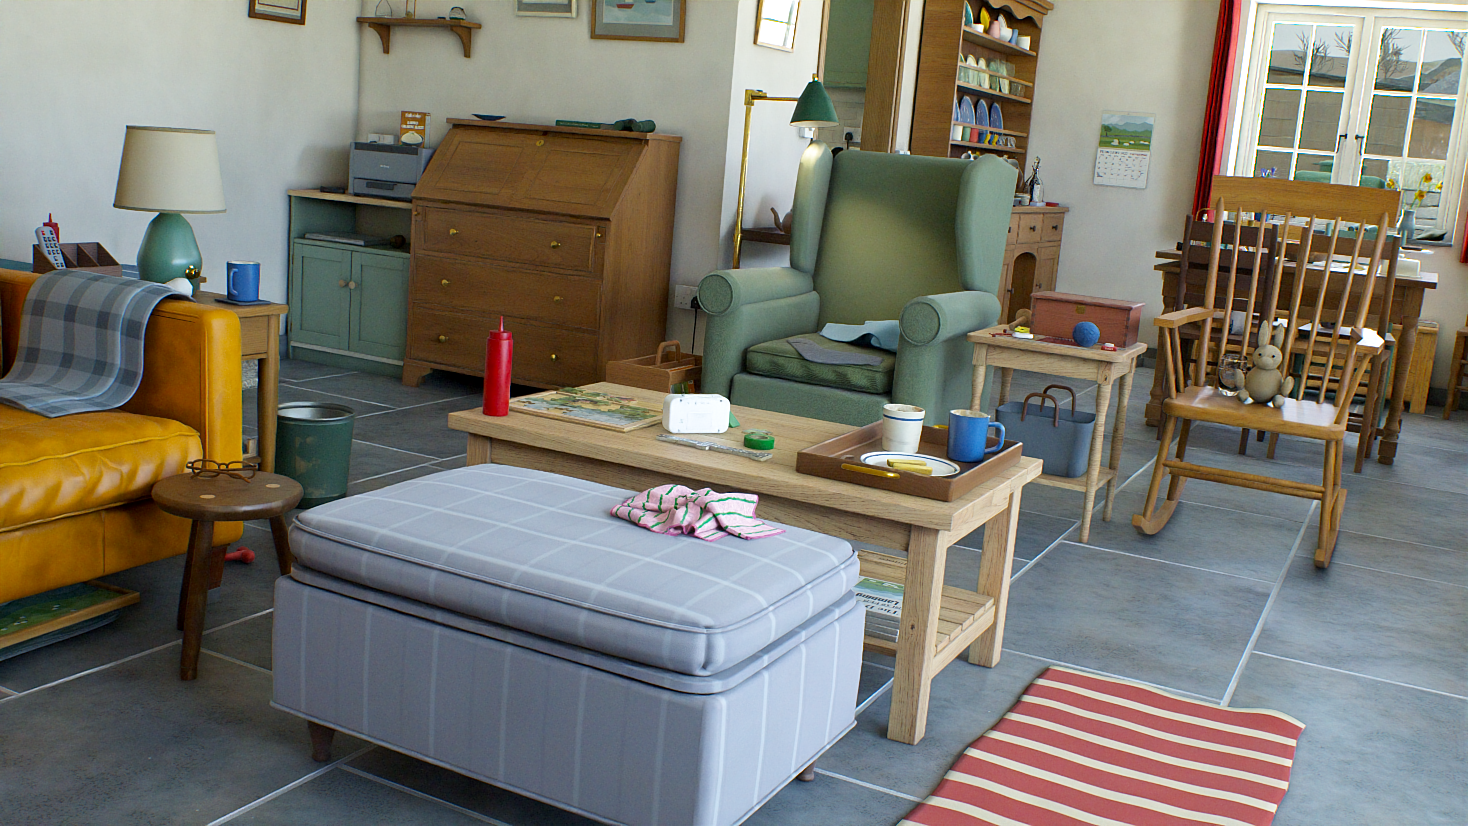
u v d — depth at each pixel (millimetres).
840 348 4397
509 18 5647
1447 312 7285
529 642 1963
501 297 5261
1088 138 8044
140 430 2679
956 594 2915
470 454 2902
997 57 7955
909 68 6826
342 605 2119
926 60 6874
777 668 2006
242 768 2210
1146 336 8040
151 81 5095
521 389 5657
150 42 5062
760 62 5399
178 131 3353
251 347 3425
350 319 5726
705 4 5228
